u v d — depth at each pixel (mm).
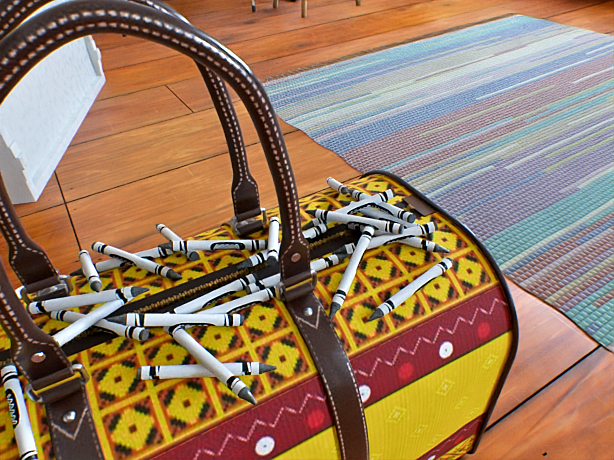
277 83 1478
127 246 869
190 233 891
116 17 185
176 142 1196
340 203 445
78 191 1030
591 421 559
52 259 849
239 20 2146
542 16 1956
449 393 383
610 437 543
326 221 411
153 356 314
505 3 2157
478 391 419
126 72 1646
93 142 1219
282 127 1236
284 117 1280
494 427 559
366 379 336
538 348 646
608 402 577
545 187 946
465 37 1762
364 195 434
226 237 414
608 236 818
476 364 383
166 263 389
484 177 987
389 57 1624
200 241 382
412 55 1629
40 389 276
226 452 298
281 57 1694
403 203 440
